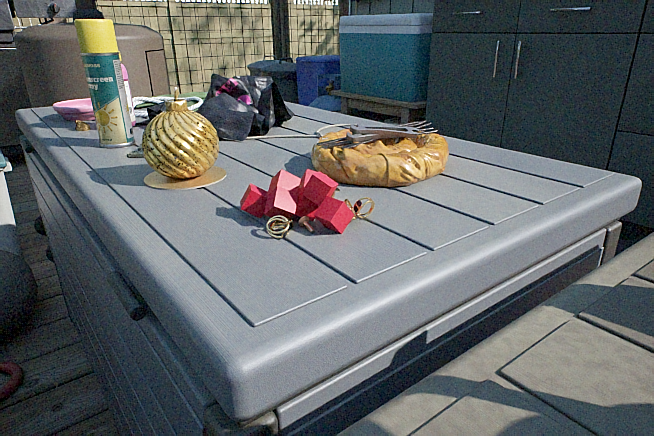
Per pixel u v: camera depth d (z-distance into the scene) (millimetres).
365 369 354
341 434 221
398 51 2242
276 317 305
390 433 219
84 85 1418
